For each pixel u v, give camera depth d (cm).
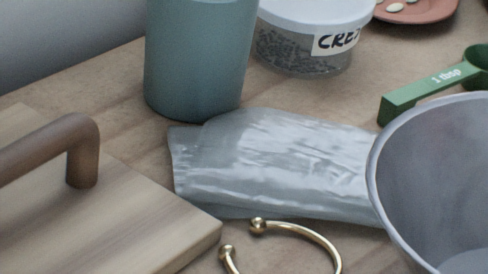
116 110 86.6
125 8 96.7
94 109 86.4
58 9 91.5
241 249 77.0
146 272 72.4
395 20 97.3
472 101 77.7
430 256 76.7
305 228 78.2
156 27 83.4
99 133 76.2
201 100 85.2
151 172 81.8
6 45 89.5
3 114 82.4
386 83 92.9
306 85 91.6
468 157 78.1
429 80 89.9
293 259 76.9
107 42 97.0
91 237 74.2
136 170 81.8
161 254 73.7
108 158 80.1
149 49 85.1
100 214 75.9
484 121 78.1
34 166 72.4
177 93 85.0
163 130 85.5
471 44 98.5
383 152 72.9
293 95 90.4
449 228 77.9
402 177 74.6
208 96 85.1
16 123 81.9
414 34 98.7
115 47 97.9
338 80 92.5
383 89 92.3
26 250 72.7
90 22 94.6
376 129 88.3
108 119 85.7
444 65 95.7
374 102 90.9
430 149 76.6
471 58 94.6
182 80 84.4
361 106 90.3
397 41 97.6
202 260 75.9
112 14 95.9
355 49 96.1
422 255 75.9
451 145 77.4
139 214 76.3
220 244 77.2
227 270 75.4
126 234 74.7
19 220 74.6
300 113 88.8
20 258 72.1
